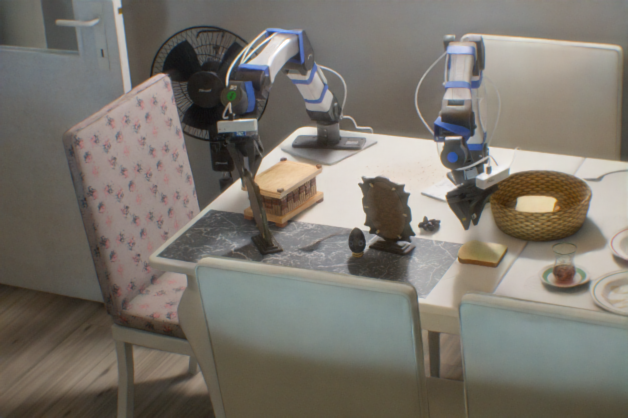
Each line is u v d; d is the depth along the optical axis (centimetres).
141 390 436.1
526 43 408.6
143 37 478.3
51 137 465.9
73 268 485.9
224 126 337.2
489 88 416.8
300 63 365.9
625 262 327.3
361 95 451.9
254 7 455.1
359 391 296.9
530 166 380.0
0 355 460.7
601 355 266.2
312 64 372.4
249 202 372.1
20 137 471.8
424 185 373.9
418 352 287.7
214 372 361.6
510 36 421.7
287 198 357.5
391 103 448.5
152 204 398.0
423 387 292.3
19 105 466.2
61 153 466.9
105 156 379.4
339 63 450.5
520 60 410.4
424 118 445.8
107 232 381.1
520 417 283.1
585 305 310.8
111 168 381.7
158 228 401.0
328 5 443.5
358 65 447.9
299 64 368.8
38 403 432.6
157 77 402.8
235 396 313.3
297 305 291.3
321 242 347.9
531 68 409.6
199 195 495.8
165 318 382.3
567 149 412.3
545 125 412.9
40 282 495.7
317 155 394.3
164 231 403.7
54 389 439.6
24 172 477.5
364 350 290.3
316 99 384.7
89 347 462.0
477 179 320.4
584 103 406.2
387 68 444.0
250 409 313.5
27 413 427.8
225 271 295.2
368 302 283.5
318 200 367.8
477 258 331.7
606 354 265.6
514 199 356.9
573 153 411.9
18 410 429.6
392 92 446.8
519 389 279.4
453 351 444.1
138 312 386.3
